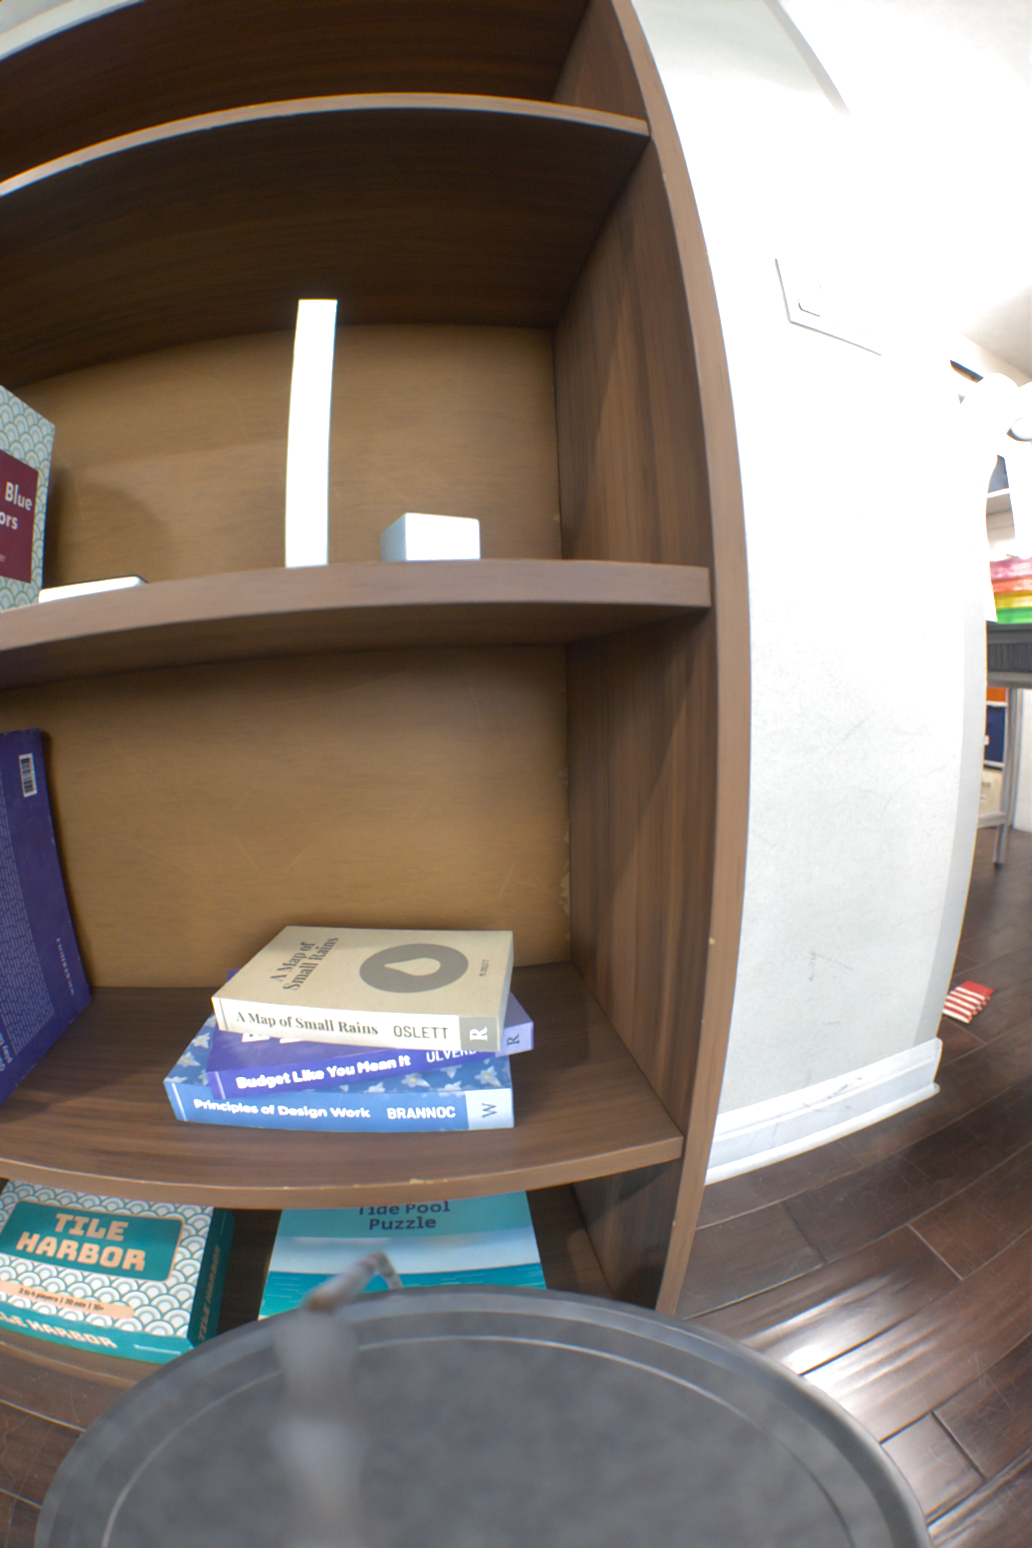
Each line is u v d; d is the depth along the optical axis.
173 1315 0.344
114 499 0.428
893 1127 0.723
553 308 0.436
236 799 0.499
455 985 0.376
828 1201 0.612
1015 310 1.376
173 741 0.479
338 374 0.449
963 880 0.723
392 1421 0.145
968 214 0.958
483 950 0.430
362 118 0.189
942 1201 0.548
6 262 0.201
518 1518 0.100
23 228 0.177
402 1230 0.514
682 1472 0.115
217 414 0.434
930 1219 0.526
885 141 0.785
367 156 0.225
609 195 0.277
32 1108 0.299
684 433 0.270
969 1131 0.661
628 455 0.345
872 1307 0.426
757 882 0.642
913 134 0.705
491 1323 0.200
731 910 0.294
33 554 0.348
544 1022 0.470
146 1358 0.319
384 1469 0.120
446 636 0.400
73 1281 0.342
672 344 0.262
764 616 0.591
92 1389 0.291
